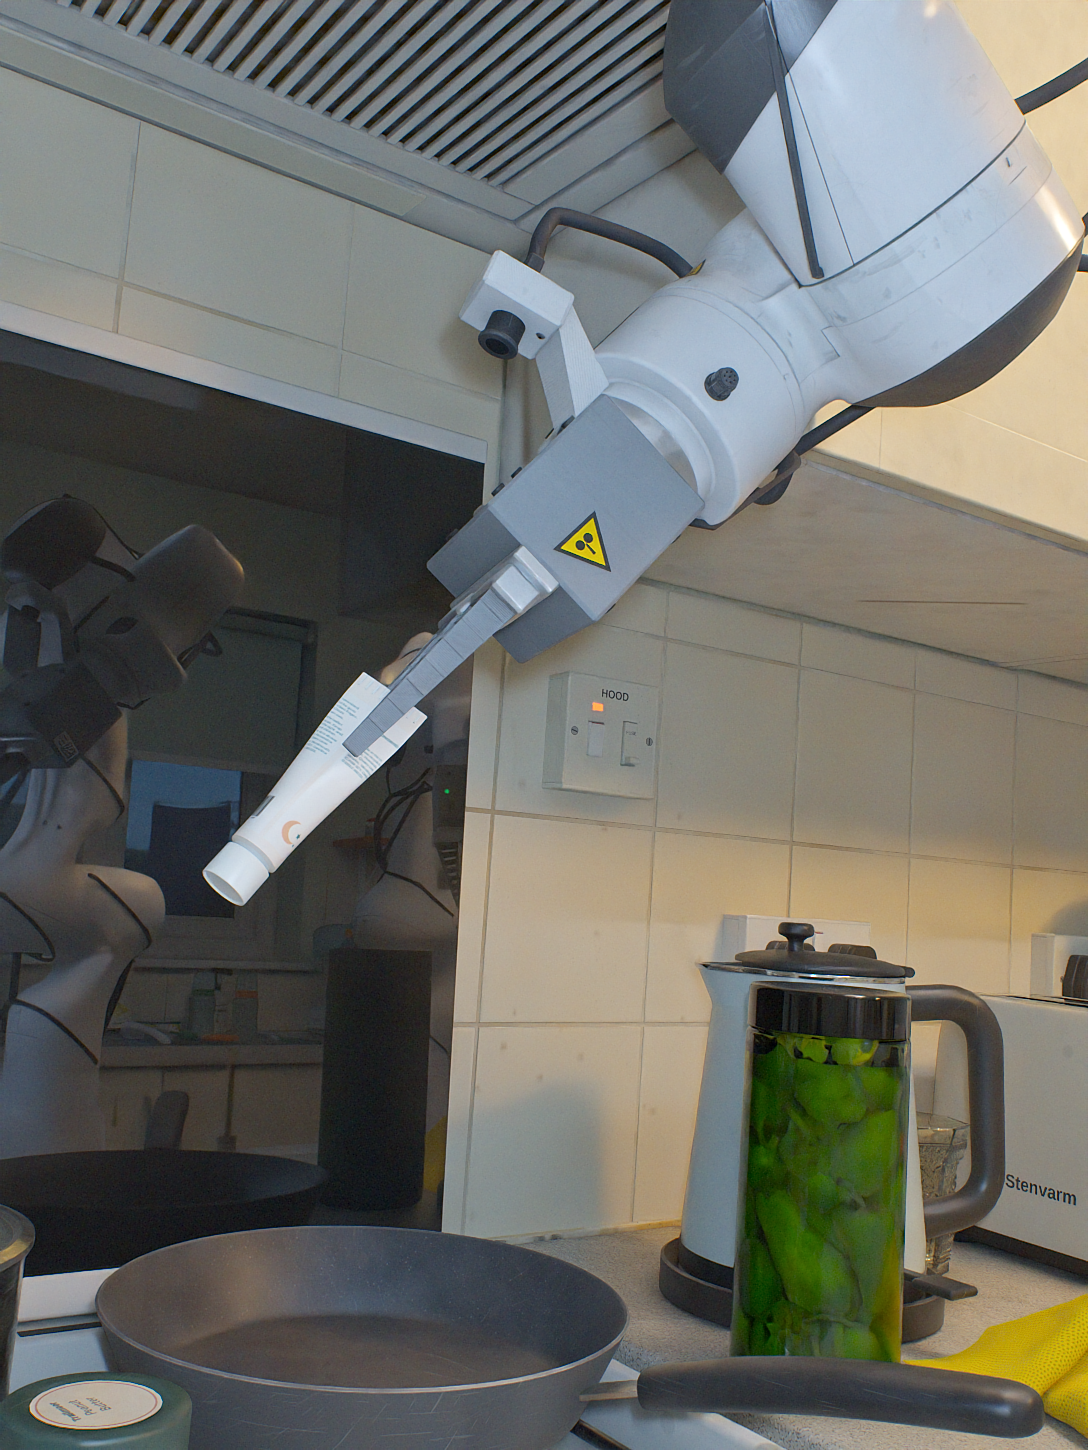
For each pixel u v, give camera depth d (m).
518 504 0.487
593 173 0.891
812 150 0.465
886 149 0.459
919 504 0.823
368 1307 0.775
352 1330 0.747
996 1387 0.515
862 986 0.844
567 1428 0.619
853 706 1.207
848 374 0.541
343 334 0.932
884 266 0.480
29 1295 0.736
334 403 0.896
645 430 0.524
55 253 0.820
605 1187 1.019
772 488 0.594
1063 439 0.880
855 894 1.194
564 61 0.777
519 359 0.999
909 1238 0.829
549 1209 0.989
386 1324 0.761
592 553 0.494
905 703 1.247
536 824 1.001
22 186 0.811
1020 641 1.206
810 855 1.165
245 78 0.817
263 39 0.774
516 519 0.486
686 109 0.482
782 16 0.443
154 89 0.822
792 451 0.588
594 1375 0.616
